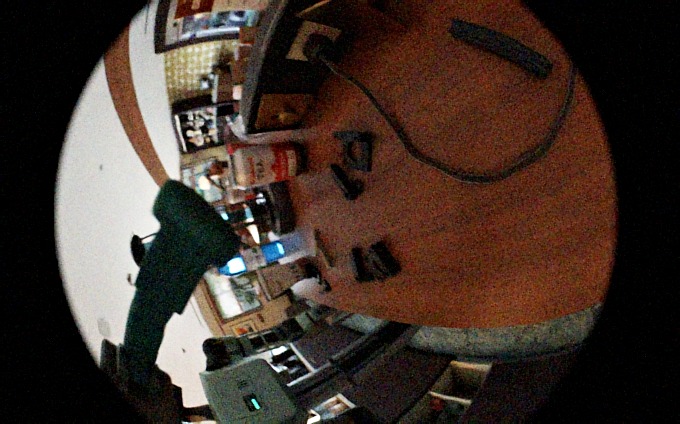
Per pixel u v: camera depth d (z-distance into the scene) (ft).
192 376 4.237
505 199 0.301
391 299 0.731
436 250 0.506
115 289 2.263
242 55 4.167
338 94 0.642
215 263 0.171
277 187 1.285
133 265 4.179
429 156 0.448
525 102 0.178
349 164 0.699
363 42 0.448
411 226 0.566
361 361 1.790
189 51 5.880
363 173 0.675
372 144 0.598
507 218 0.305
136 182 5.852
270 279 1.426
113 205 3.279
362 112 0.584
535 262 0.240
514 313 0.286
